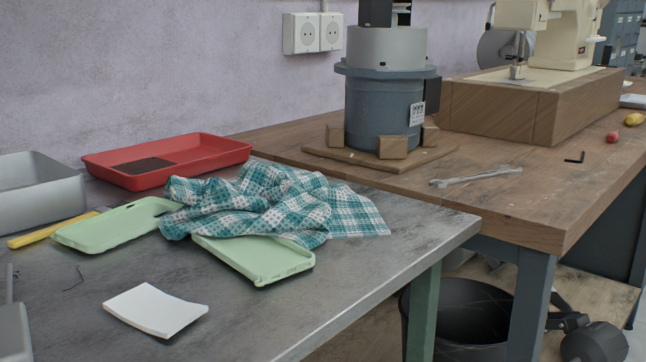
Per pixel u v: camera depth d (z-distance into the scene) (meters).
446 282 1.242
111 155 0.897
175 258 0.594
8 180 0.786
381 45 0.904
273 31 1.175
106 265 0.577
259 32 1.144
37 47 0.807
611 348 1.318
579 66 1.355
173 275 0.558
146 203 0.735
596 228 1.886
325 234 0.635
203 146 1.024
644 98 1.585
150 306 0.490
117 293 0.522
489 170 0.903
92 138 0.906
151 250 0.612
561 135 1.109
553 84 1.132
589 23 1.383
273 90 1.215
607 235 1.868
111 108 0.921
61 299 0.511
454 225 0.693
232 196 0.649
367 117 0.951
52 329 0.465
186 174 0.847
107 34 0.887
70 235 0.634
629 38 2.483
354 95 0.958
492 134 1.142
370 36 0.906
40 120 0.834
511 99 1.098
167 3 0.960
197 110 1.063
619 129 1.238
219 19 1.056
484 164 0.955
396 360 1.426
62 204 0.683
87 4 0.851
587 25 1.373
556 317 1.538
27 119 0.819
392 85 0.924
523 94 1.080
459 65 1.910
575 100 1.133
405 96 0.937
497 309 1.203
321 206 0.651
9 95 0.792
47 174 0.784
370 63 0.920
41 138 0.841
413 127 0.970
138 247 0.619
